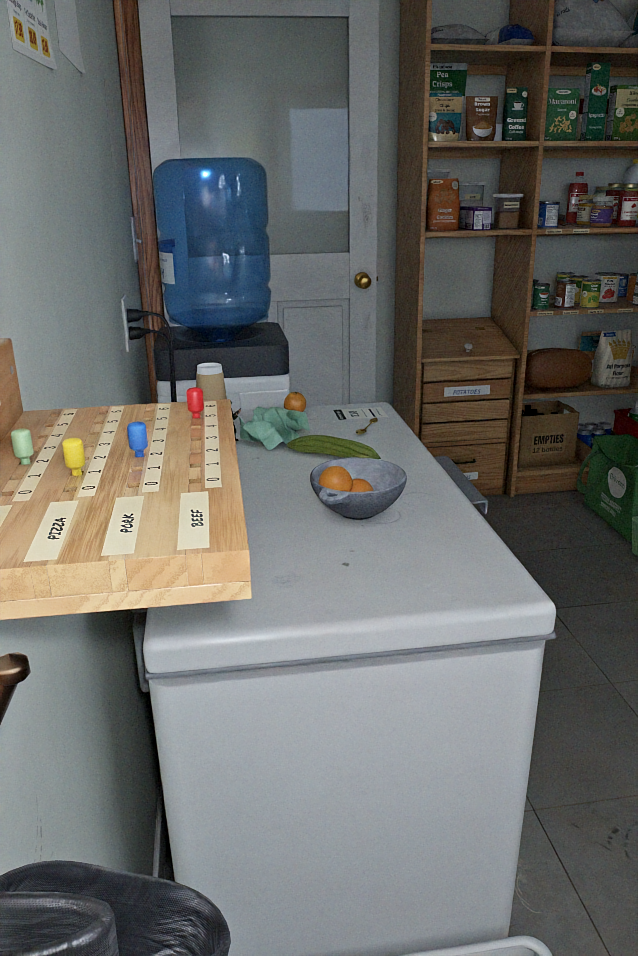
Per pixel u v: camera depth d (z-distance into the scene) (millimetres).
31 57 868
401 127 3008
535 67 2767
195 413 650
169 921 453
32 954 331
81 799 875
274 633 883
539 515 3153
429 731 966
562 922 1431
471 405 3184
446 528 1126
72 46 1166
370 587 970
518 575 991
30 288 802
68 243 1040
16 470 541
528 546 2894
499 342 3187
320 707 927
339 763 965
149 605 424
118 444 590
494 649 943
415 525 1138
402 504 1210
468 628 915
